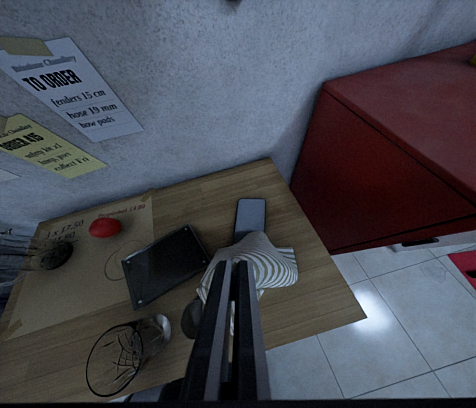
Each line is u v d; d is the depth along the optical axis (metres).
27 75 0.214
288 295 0.310
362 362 0.779
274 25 0.238
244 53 0.258
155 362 0.283
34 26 0.183
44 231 0.458
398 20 0.275
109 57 0.221
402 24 0.282
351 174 0.343
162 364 0.280
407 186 0.242
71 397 0.273
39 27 0.184
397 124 0.241
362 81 0.309
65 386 0.281
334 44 0.282
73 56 0.210
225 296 0.062
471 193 0.179
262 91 0.322
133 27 0.203
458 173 0.189
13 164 0.317
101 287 0.359
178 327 0.305
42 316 0.343
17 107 0.242
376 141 0.263
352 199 0.367
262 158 0.518
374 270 0.966
